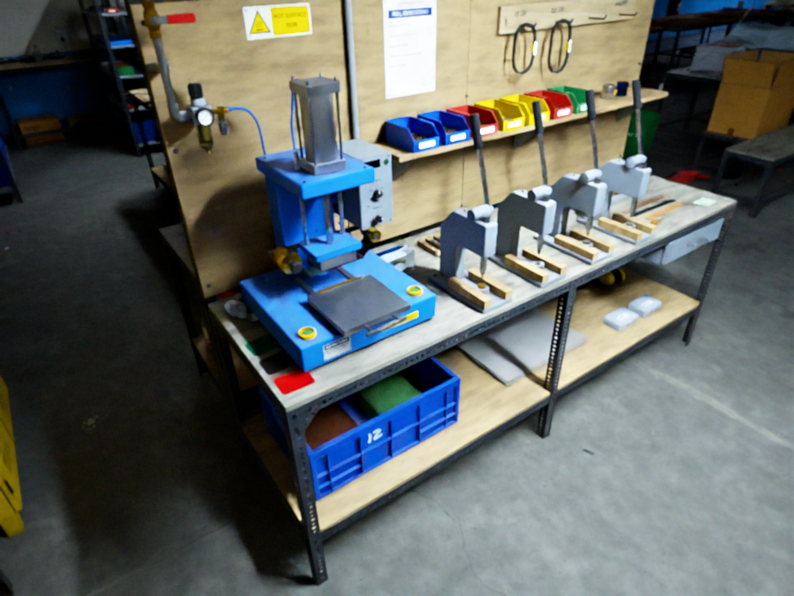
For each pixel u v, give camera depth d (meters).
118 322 3.090
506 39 2.000
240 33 1.459
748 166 4.713
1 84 6.133
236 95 1.524
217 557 1.854
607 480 2.090
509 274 1.869
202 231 1.639
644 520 1.939
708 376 2.589
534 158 2.380
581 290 2.787
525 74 2.131
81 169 5.444
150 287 3.418
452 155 2.093
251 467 2.181
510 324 2.498
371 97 1.777
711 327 2.926
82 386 2.625
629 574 1.772
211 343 2.079
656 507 1.983
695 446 2.224
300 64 1.592
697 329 2.913
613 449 2.220
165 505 2.036
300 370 1.451
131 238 4.040
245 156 1.616
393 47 1.742
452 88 1.953
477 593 1.729
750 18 9.169
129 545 1.899
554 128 2.371
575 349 2.371
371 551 1.860
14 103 6.274
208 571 1.811
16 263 3.737
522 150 2.312
